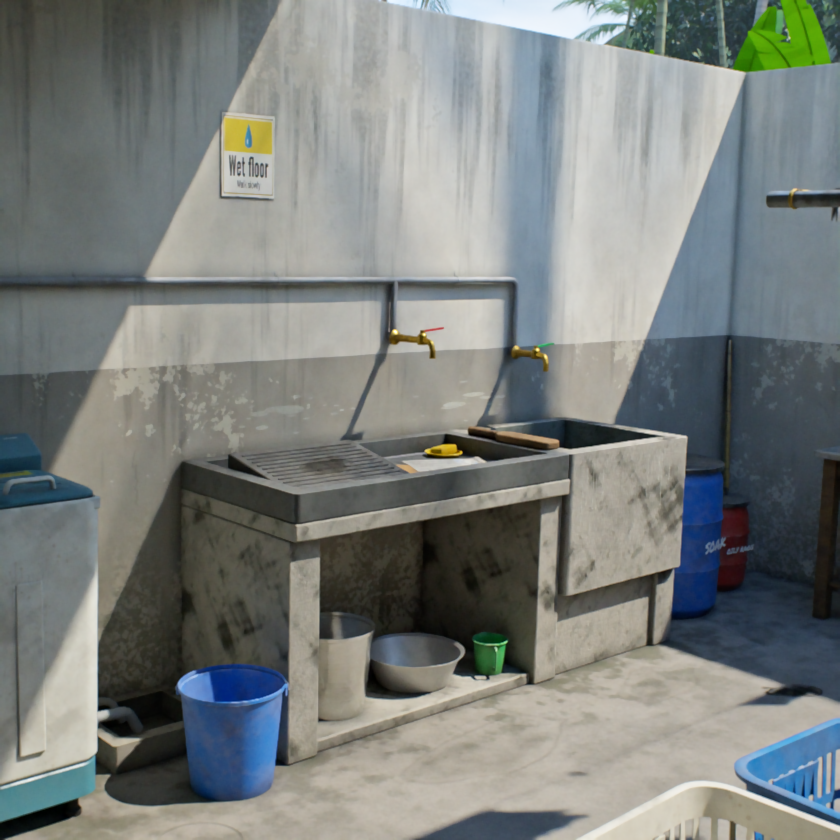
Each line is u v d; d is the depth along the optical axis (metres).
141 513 3.676
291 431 4.015
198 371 3.747
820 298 5.273
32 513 2.865
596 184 4.880
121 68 3.450
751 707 3.949
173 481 3.737
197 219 3.677
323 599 4.199
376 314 4.196
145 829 3.037
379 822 3.104
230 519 3.546
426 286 4.335
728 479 5.605
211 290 3.741
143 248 3.568
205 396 3.775
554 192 4.721
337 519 3.392
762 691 4.095
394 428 4.319
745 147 5.495
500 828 3.087
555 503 4.054
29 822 3.059
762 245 5.469
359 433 4.213
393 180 4.171
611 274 5.014
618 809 3.208
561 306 4.832
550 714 3.848
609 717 3.835
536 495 3.940
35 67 3.283
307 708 3.443
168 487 3.728
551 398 4.861
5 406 3.347
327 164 3.976
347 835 3.032
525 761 3.493
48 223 3.364
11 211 3.289
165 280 3.594
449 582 4.382
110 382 3.551
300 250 3.947
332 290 4.055
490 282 4.509
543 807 3.209
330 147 3.975
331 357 4.088
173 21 3.540
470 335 4.513
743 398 5.608
